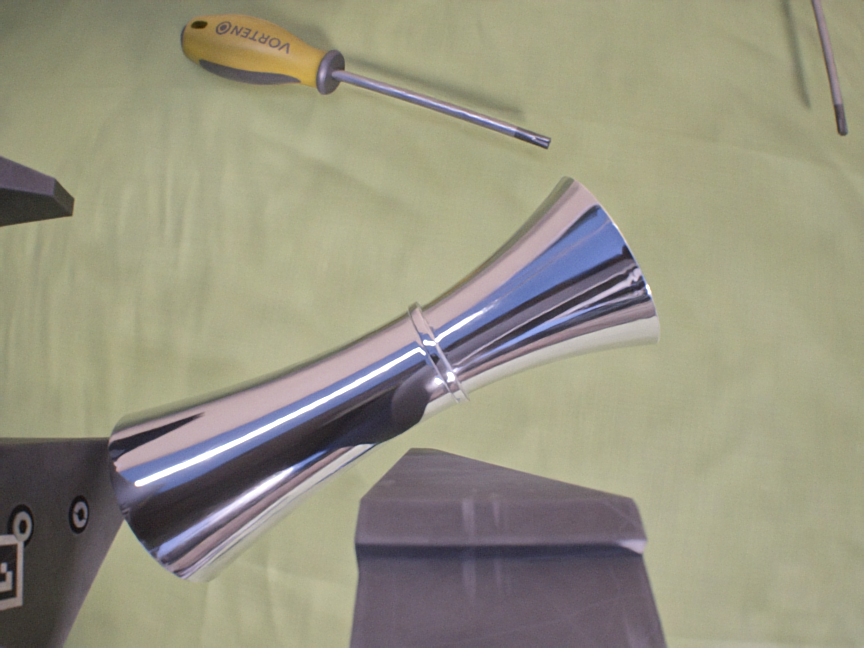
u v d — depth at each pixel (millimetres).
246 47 310
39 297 328
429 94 330
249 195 327
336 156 327
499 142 319
